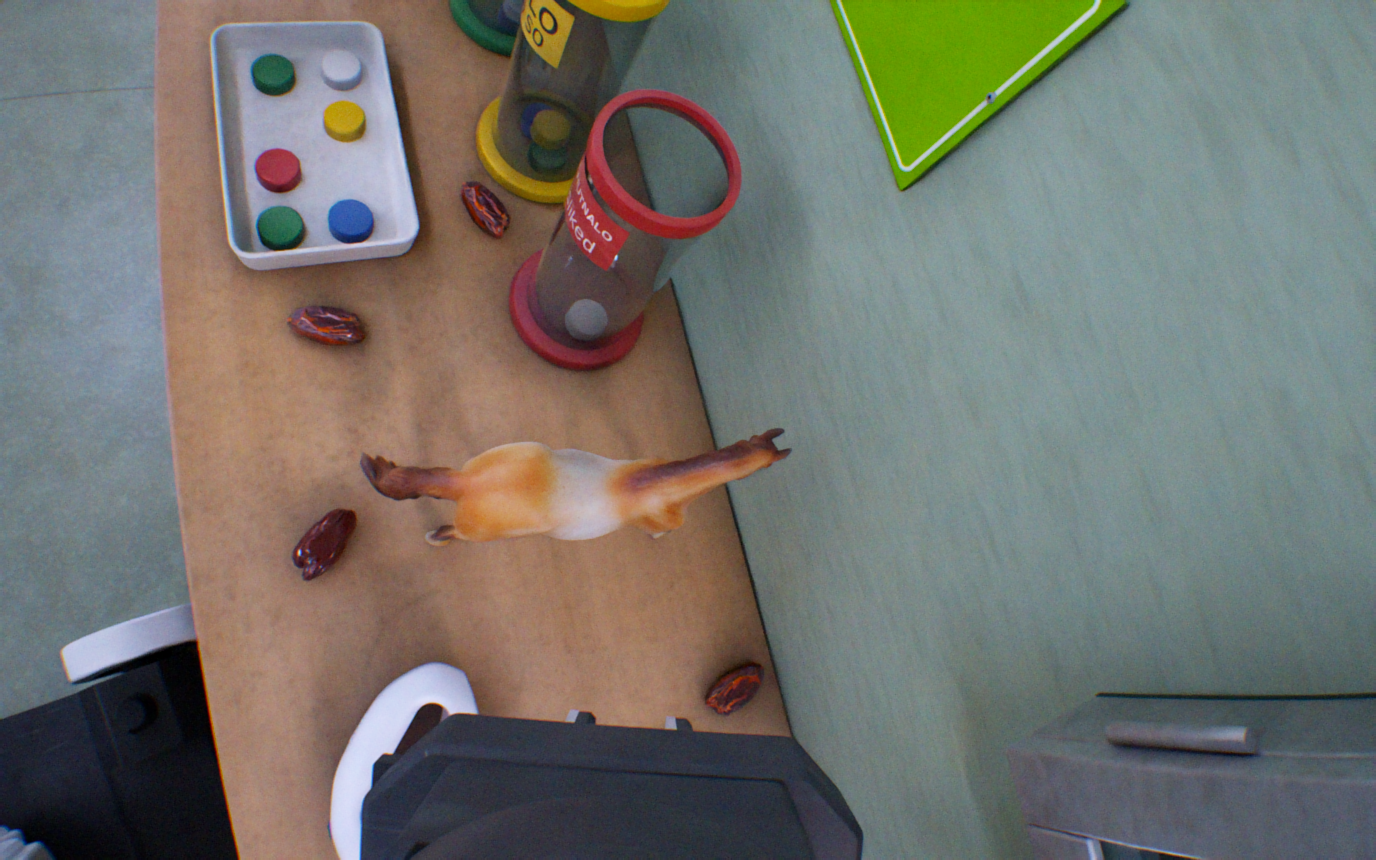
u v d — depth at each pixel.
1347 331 0.196
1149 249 0.249
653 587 0.513
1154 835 0.206
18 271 1.043
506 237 0.546
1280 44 0.198
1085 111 0.262
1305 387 0.209
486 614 0.463
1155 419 0.256
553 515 0.377
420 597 0.450
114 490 1.026
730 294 0.517
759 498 0.522
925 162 0.331
